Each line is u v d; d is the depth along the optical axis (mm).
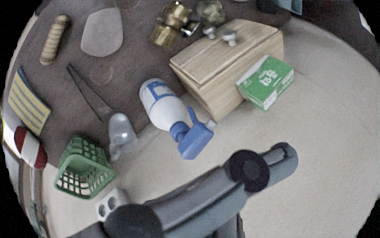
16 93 119
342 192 154
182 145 238
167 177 328
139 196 327
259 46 258
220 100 292
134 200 325
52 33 128
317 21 360
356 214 96
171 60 331
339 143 205
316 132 243
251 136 302
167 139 385
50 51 147
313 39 364
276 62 257
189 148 228
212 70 254
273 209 211
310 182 204
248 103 346
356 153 169
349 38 252
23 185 432
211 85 258
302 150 241
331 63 293
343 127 212
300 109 282
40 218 426
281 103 310
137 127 414
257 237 193
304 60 339
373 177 104
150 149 390
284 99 311
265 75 257
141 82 343
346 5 134
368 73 200
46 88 203
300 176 219
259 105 258
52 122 251
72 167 349
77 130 310
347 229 91
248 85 267
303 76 317
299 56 354
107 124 355
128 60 294
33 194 440
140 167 372
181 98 444
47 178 677
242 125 323
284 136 272
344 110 225
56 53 181
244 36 277
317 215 162
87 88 274
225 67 258
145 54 307
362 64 224
